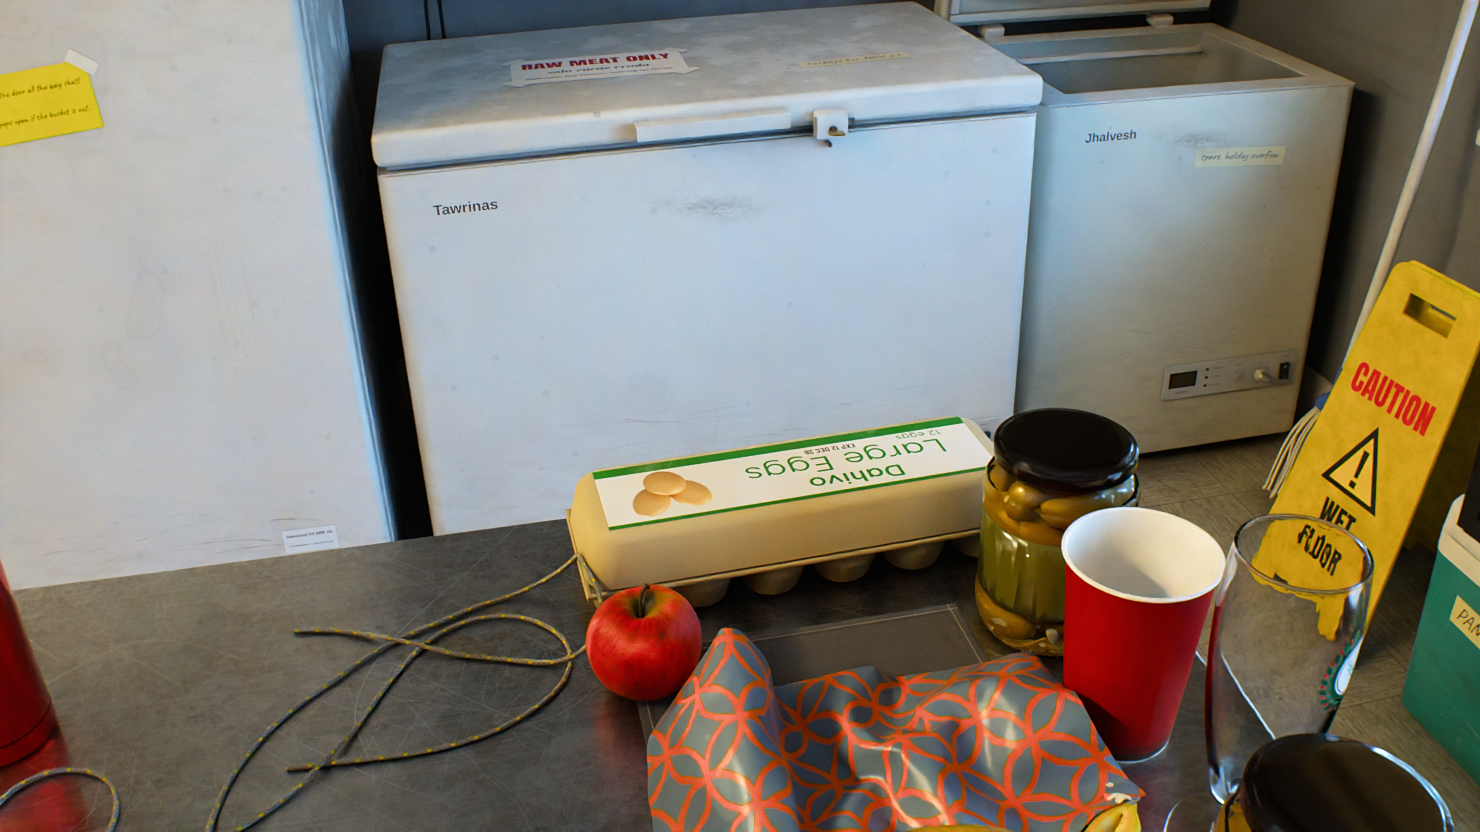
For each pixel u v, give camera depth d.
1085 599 0.679
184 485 2.087
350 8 2.575
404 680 0.806
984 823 0.660
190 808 0.711
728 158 2.059
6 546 2.073
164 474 2.072
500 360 2.141
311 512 2.155
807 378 2.269
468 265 2.056
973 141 2.127
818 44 2.321
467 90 2.133
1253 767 0.523
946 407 2.352
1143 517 0.724
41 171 1.820
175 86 1.806
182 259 1.920
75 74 1.769
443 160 1.972
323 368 2.044
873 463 0.880
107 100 1.795
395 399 2.694
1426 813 0.497
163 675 0.815
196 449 2.063
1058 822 0.671
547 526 0.953
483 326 2.108
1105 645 0.680
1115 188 2.331
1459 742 1.854
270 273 1.957
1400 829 0.489
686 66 2.210
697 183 2.068
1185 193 2.363
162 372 1.994
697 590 0.842
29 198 1.834
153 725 0.773
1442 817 0.495
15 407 1.971
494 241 2.047
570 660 0.812
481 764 0.738
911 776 0.681
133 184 1.856
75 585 0.904
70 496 2.056
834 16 2.524
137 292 1.929
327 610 0.872
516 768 0.735
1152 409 2.572
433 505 2.248
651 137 1.978
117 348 1.962
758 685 0.709
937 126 2.103
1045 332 2.440
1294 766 0.522
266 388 2.040
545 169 2.010
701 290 2.154
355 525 2.182
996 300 2.271
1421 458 1.957
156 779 0.732
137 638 0.849
